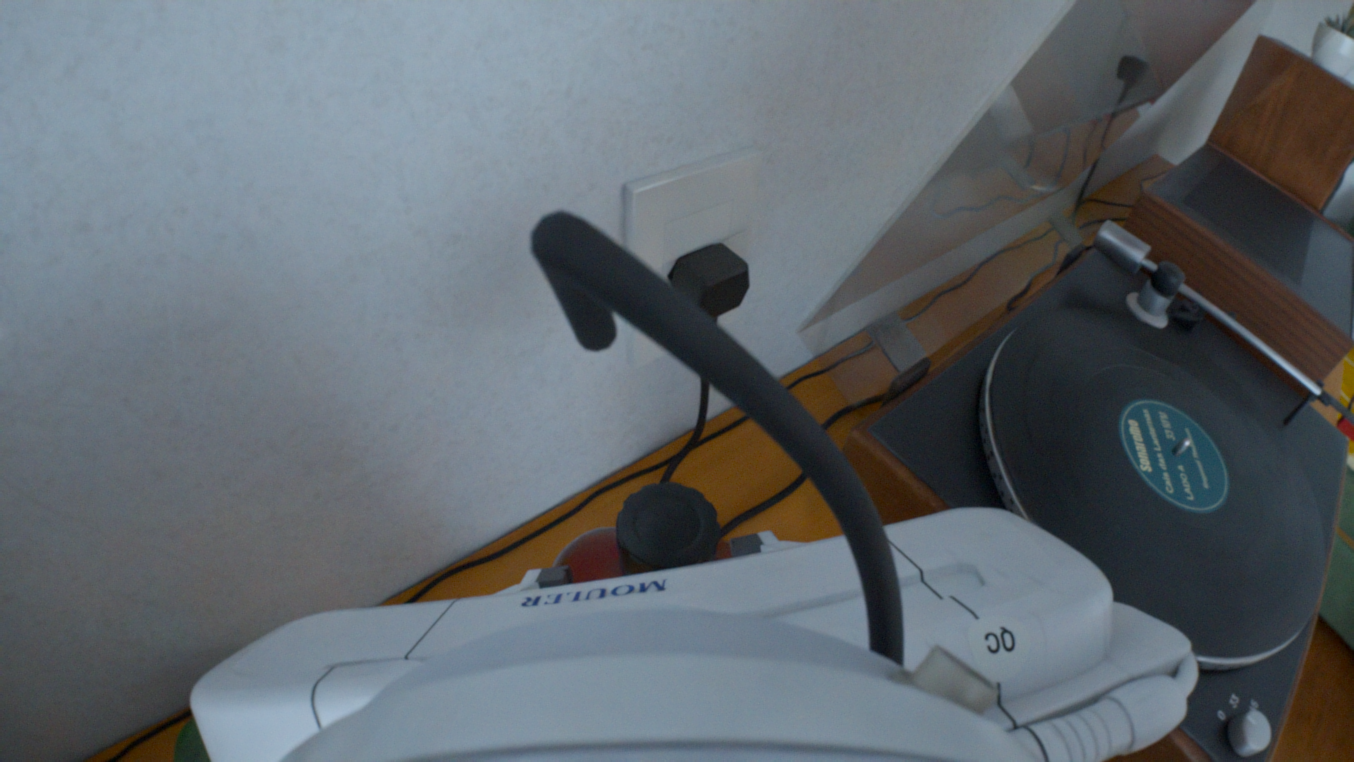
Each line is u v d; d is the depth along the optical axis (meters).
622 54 0.230
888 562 0.071
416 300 0.243
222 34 0.133
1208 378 0.412
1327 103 0.601
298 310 0.208
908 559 0.131
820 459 0.062
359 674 0.085
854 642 0.098
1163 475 0.341
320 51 0.157
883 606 0.073
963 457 0.372
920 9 0.323
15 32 0.089
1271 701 0.254
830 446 0.063
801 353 0.517
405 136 0.195
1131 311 0.500
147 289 0.160
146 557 0.214
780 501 0.435
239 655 0.104
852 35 0.304
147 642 0.237
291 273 0.197
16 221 0.115
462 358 0.281
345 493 0.281
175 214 0.154
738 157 0.303
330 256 0.204
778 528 0.419
